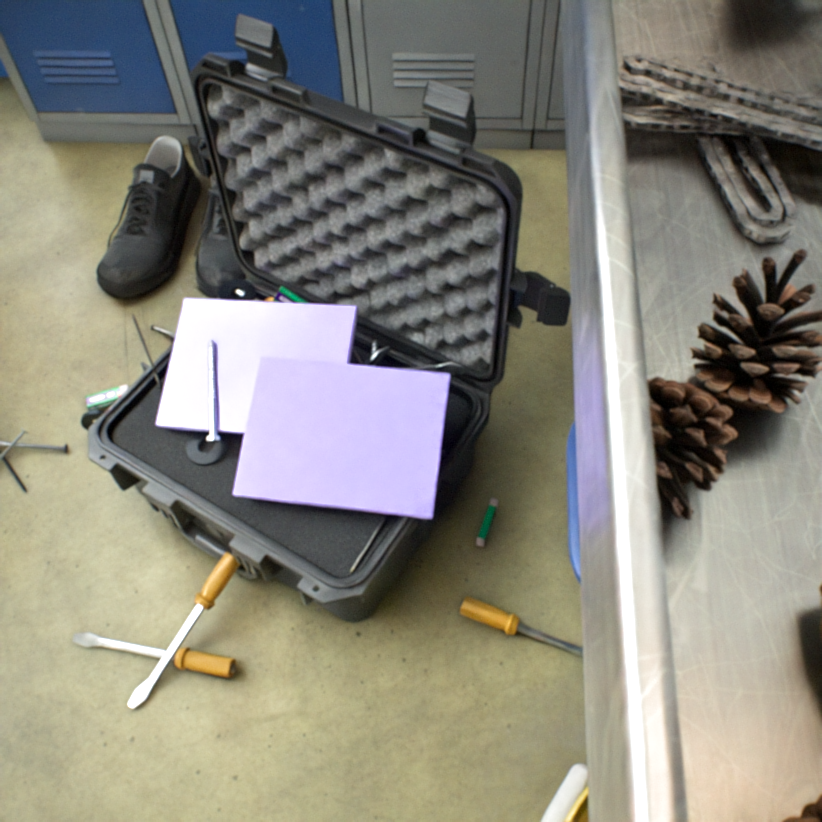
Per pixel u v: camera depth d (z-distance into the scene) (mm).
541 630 1017
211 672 986
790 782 300
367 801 919
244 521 980
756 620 333
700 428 338
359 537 963
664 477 343
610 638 126
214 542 1046
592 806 270
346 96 1439
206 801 926
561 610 1029
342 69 1398
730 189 461
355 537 963
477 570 1064
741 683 320
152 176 1361
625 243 163
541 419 1186
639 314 154
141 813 923
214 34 1365
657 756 110
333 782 931
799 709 314
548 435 1171
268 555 945
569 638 1010
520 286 888
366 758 944
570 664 992
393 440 976
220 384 1041
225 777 939
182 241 1403
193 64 1414
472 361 1029
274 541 953
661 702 114
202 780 939
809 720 311
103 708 988
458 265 935
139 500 1143
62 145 1577
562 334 1270
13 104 1655
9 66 1447
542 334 1272
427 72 1389
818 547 349
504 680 985
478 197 829
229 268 1300
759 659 325
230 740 961
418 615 1034
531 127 1459
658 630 120
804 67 529
